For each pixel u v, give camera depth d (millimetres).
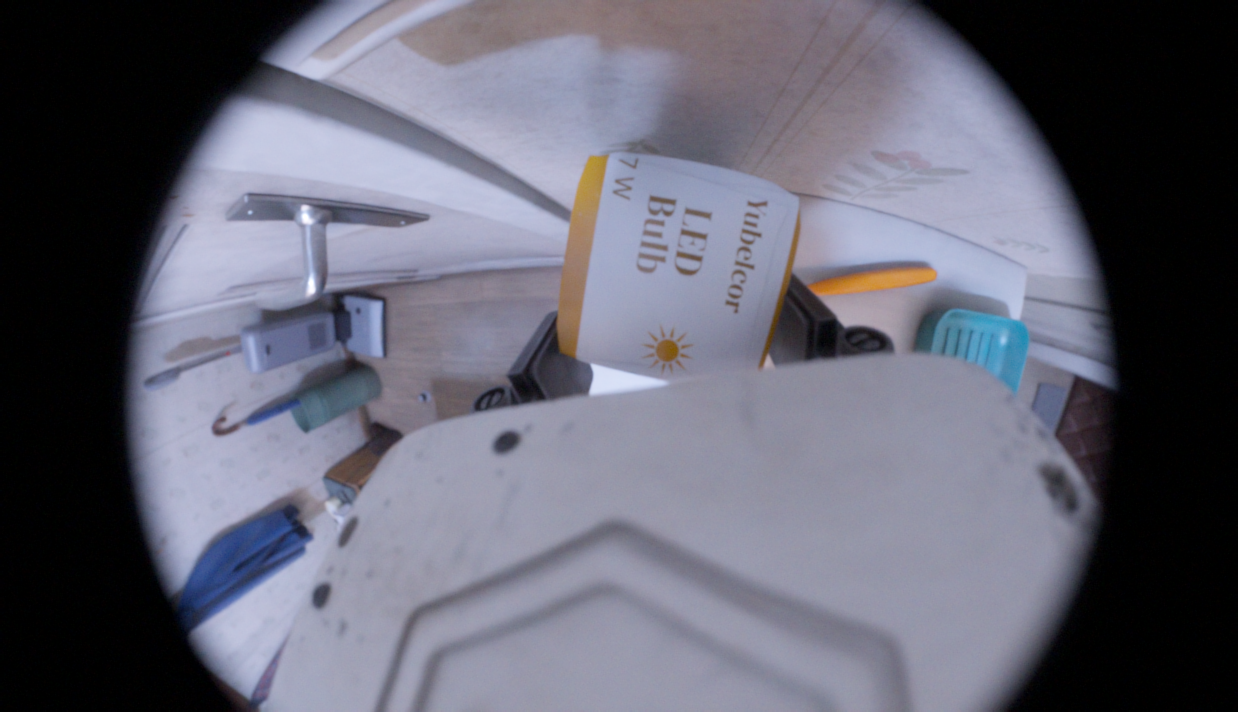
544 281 1122
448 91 61
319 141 50
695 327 78
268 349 790
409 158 82
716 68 56
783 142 93
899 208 125
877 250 148
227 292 325
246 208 78
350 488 1177
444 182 114
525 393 81
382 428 1538
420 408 1449
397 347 1342
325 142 52
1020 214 64
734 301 74
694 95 71
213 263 140
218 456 668
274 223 123
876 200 126
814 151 94
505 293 1161
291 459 1049
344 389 1211
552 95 73
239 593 573
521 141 105
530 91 69
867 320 165
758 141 97
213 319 618
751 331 76
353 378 1282
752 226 66
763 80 58
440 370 1342
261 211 90
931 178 79
